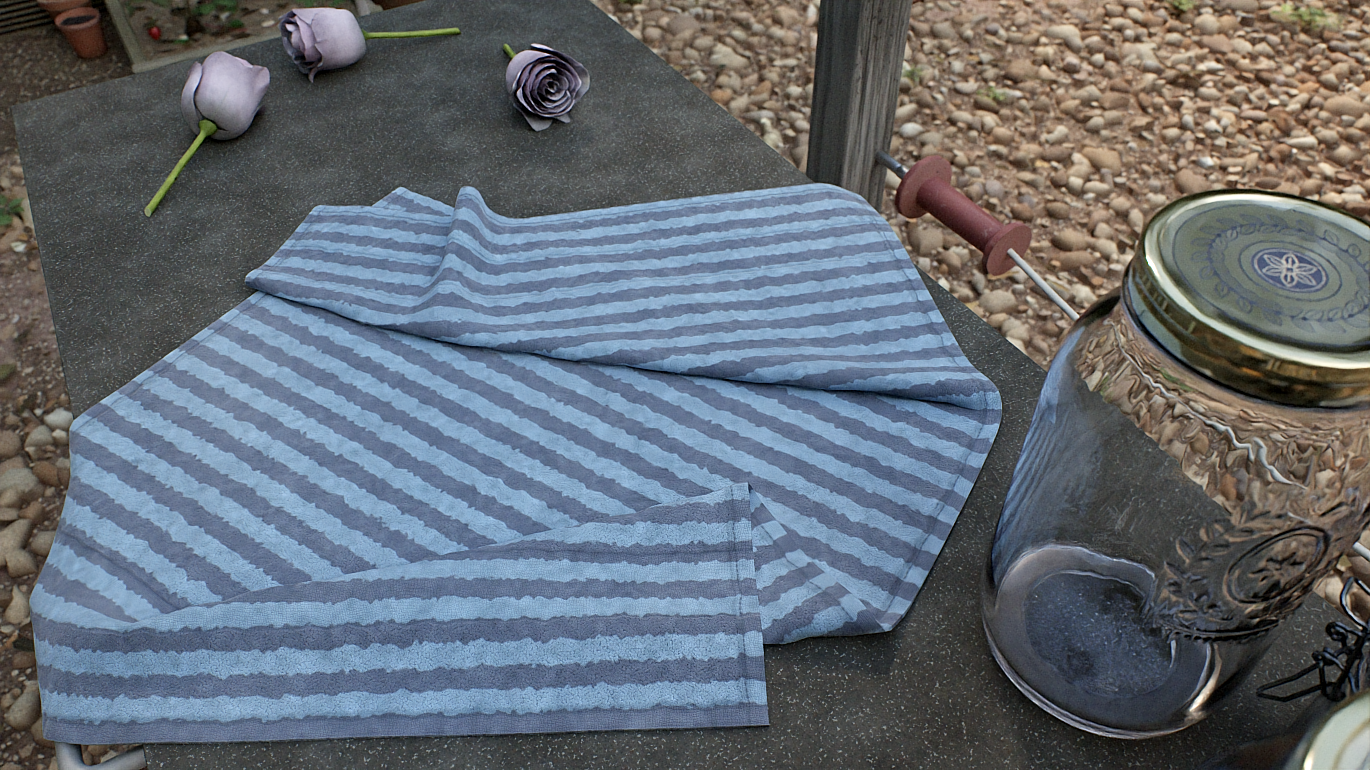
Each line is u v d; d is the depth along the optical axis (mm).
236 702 433
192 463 531
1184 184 1740
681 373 569
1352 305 293
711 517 489
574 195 706
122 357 594
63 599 472
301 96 813
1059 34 2153
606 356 573
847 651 449
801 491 512
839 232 668
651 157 740
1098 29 2165
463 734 422
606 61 847
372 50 868
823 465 524
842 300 618
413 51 866
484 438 541
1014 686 436
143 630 437
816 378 556
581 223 679
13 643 1113
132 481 523
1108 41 2145
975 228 807
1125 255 1593
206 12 1963
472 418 552
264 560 486
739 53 2122
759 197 698
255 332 605
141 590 475
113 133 777
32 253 1653
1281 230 319
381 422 551
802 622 446
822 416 549
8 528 1240
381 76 835
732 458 528
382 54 863
